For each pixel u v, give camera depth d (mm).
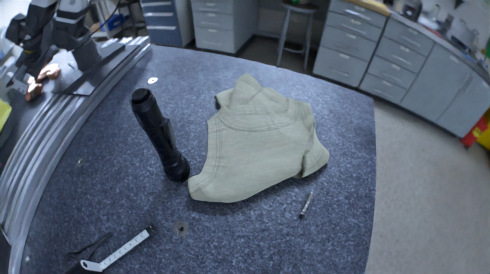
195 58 444
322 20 1879
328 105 357
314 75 1850
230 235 220
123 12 2658
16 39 174
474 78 883
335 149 298
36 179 205
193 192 232
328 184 262
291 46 2265
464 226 906
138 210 230
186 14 1870
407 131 1507
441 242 880
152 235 212
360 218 231
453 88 1114
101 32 2400
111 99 358
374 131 324
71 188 236
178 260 198
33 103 367
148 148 289
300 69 1952
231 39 1779
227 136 290
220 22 1664
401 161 1310
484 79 823
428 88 1276
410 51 1152
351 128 325
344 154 292
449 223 955
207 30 1779
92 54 334
